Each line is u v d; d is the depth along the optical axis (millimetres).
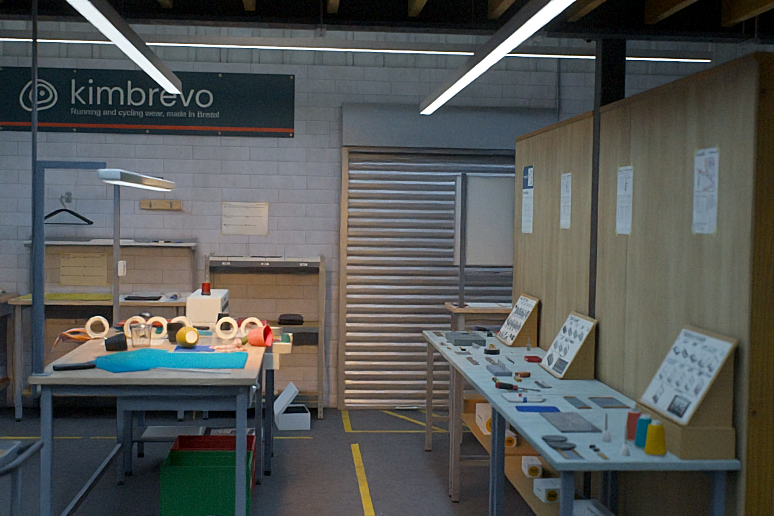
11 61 7875
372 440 7035
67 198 7822
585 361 4811
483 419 6159
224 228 8063
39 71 7884
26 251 7949
